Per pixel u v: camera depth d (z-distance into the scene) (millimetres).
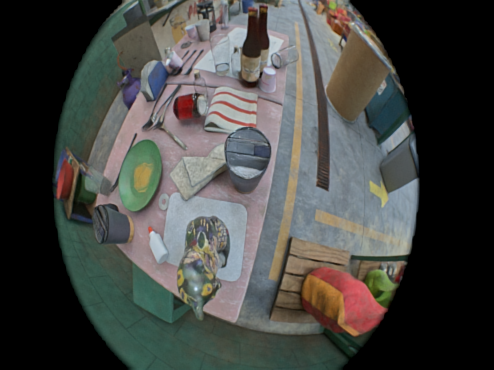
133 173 365
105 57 992
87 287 296
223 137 381
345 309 311
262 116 395
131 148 361
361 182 1047
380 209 949
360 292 345
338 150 1143
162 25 718
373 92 735
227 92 396
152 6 659
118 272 671
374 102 1020
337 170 1091
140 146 370
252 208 330
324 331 695
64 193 459
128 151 386
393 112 738
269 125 386
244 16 2034
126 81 921
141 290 504
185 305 639
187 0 778
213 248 213
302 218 1007
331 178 1075
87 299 237
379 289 421
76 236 500
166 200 340
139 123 419
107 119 1451
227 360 445
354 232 933
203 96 354
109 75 1250
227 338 638
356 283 391
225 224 314
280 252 954
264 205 332
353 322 236
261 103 408
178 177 353
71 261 289
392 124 804
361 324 199
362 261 717
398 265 581
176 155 374
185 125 398
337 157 1124
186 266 152
